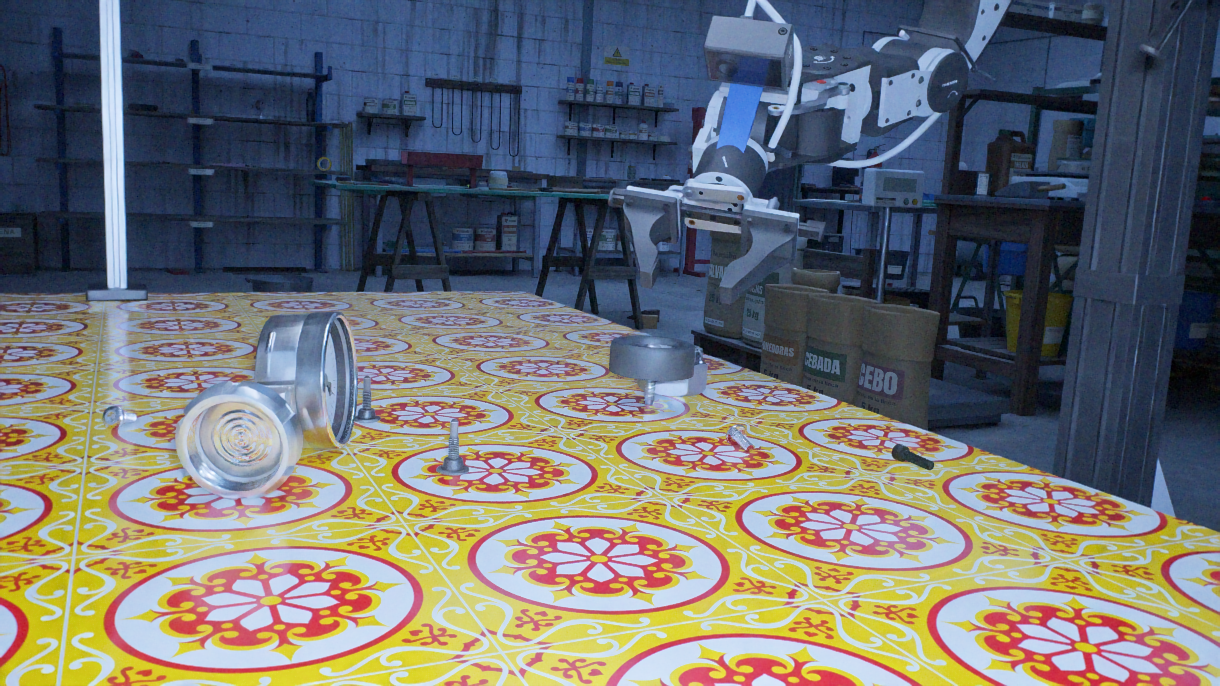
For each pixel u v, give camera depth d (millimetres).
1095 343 902
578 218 6271
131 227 7676
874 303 3604
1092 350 905
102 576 384
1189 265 5073
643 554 434
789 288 4120
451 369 811
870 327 3457
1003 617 387
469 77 8576
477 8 8512
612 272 5715
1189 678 345
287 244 8178
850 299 3812
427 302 1205
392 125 8371
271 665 323
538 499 500
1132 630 381
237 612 359
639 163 9381
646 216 803
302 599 373
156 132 7642
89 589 372
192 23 7623
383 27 8213
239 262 8043
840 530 476
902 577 422
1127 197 870
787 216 775
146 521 444
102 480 496
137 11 7457
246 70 7530
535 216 8389
